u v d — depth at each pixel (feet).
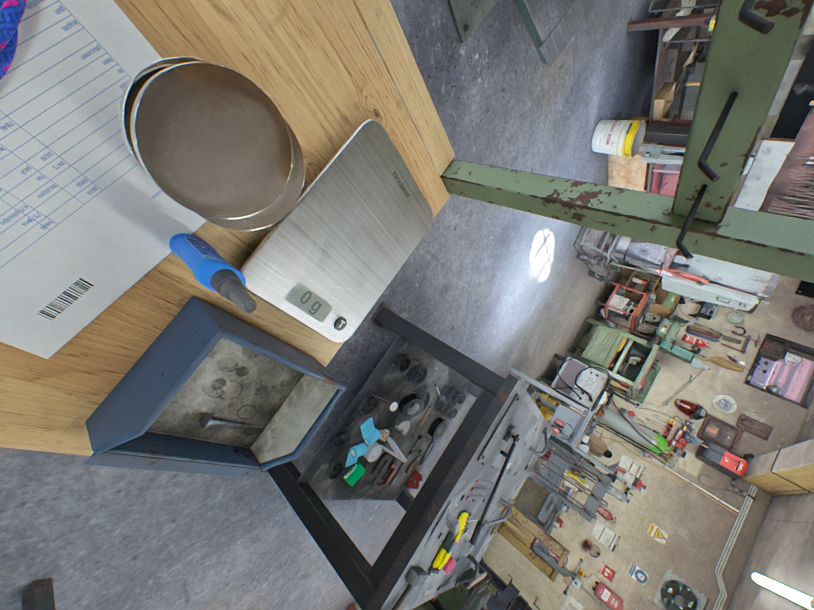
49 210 0.748
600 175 11.386
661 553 13.812
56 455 3.397
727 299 10.235
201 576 5.313
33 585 3.616
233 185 0.840
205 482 4.746
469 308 8.303
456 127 5.733
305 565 7.267
